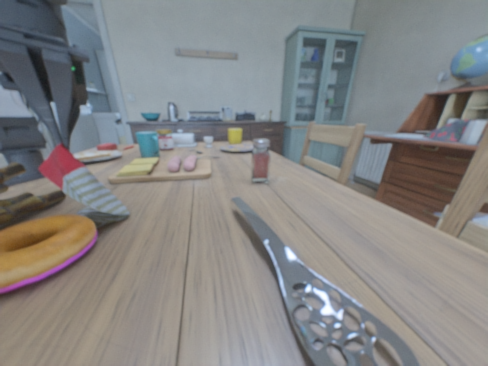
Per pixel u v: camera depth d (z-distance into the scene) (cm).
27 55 17.7
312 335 13.1
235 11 215.0
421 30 173.1
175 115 220.4
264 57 238.0
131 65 211.8
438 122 162.7
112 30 198.4
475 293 16.8
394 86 198.8
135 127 194.9
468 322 14.5
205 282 17.8
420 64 175.3
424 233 25.2
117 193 38.6
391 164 162.3
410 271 19.1
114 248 22.5
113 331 13.9
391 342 11.9
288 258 18.5
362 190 226.0
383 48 207.8
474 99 131.2
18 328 14.2
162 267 19.6
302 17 231.8
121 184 43.7
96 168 57.3
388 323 14.3
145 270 19.2
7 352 12.8
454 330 13.9
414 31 178.5
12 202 30.4
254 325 14.1
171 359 12.3
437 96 152.9
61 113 22.3
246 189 40.5
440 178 130.3
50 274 18.0
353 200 35.0
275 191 39.3
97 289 17.2
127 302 16.0
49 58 18.6
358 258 20.7
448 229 42.0
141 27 202.4
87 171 24.7
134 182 44.6
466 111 133.5
